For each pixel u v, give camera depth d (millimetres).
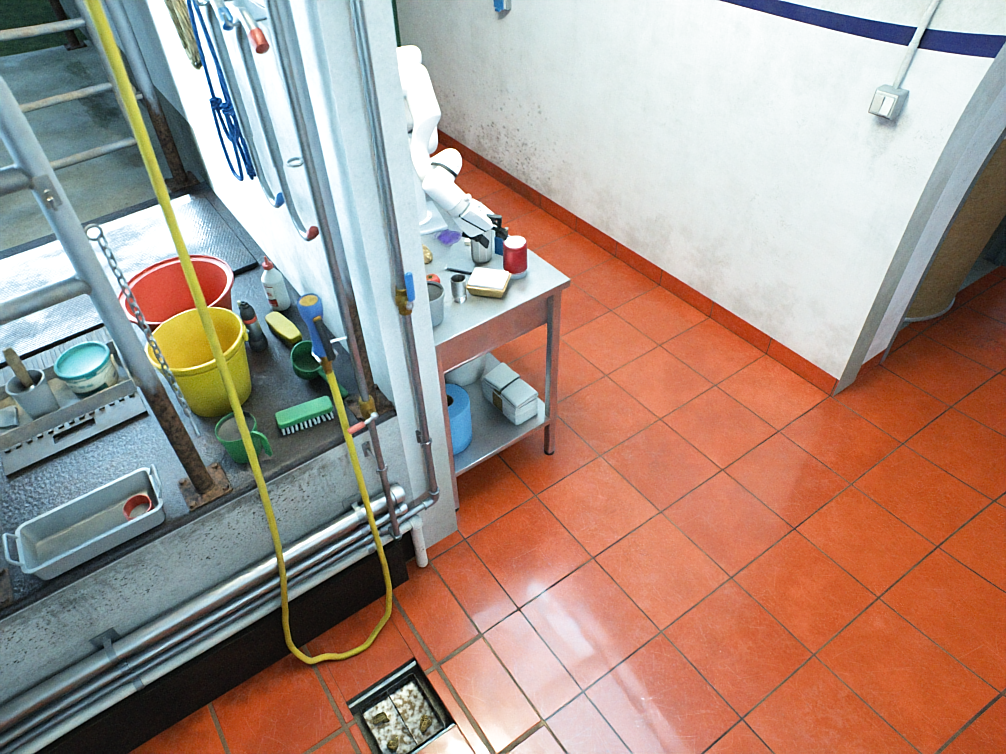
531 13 3459
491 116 4165
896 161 2250
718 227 3023
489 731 2041
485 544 2497
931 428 2733
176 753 2055
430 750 2014
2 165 3353
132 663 1875
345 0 1256
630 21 2943
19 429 1357
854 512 2484
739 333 3189
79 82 4121
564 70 3434
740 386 2971
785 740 1964
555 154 3789
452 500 2417
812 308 2783
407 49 2031
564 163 3755
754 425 2810
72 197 3061
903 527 2426
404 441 2078
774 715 2014
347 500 2074
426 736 2115
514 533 2521
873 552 2365
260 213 2389
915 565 2321
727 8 2528
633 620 2255
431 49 4420
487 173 4487
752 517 2501
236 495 1813
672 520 2516
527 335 3310
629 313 3374
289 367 2142
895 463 2625
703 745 1970
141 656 1885
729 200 2908
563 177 3816
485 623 2283
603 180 3541
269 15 1106
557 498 2619
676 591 2316
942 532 2403
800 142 2512
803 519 2479
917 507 2480
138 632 1845
